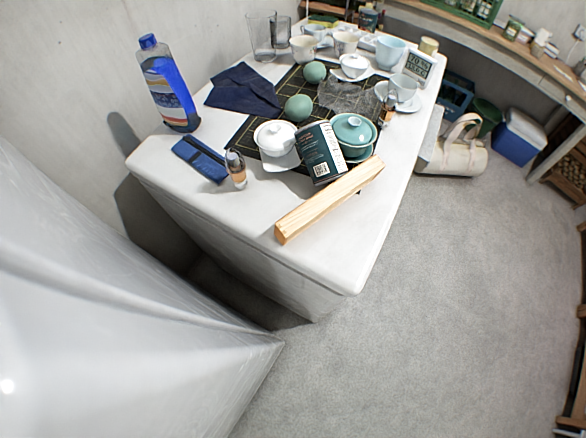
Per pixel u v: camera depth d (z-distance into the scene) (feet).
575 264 4.024
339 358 3.608
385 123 1.650
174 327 0.435
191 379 0.326
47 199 0.593
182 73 2.118
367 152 1.561
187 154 1.622
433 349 3.586
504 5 3.133
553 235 4.354
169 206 2.005
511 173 5.075
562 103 2.991
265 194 1.509
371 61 2.169
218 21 2.064
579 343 3.270
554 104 4.085
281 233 1.200
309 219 1.212
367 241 1.379
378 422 3.168
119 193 2.186
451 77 5.566
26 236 0.237
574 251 4.162
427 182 4.894
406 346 3.636
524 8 2.874
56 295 0.189
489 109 5.150
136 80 1.720
